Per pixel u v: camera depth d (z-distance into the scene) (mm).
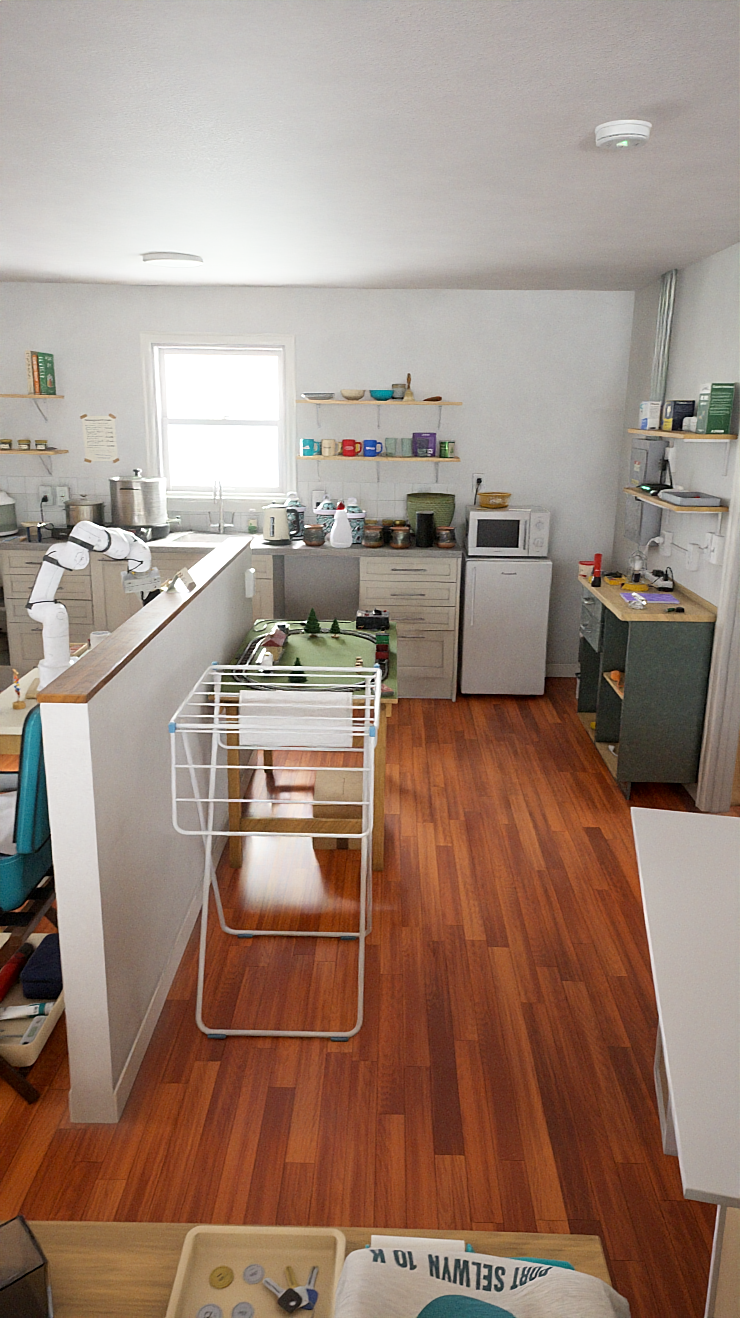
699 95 2034
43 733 2017
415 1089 2404
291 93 2044
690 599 4248
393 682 3404
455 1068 2481
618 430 5642
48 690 2003
